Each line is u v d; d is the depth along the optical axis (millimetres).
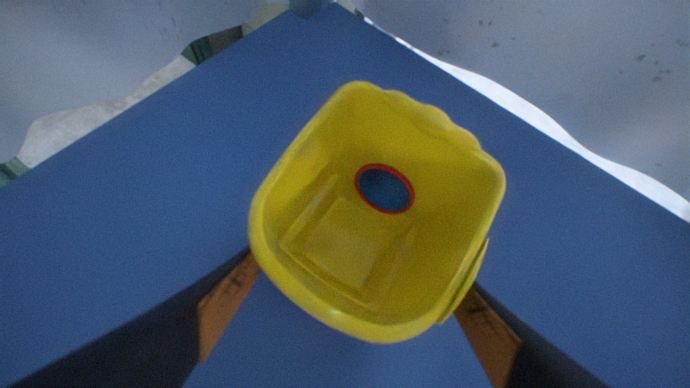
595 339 206
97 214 176
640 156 279
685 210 1593
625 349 208
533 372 64
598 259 238
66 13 158
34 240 164
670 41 210
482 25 266
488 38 276
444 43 292
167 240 178
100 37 179
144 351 51
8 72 166
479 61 299
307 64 268
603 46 238
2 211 167
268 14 1105
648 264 246
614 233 254
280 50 269
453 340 186
